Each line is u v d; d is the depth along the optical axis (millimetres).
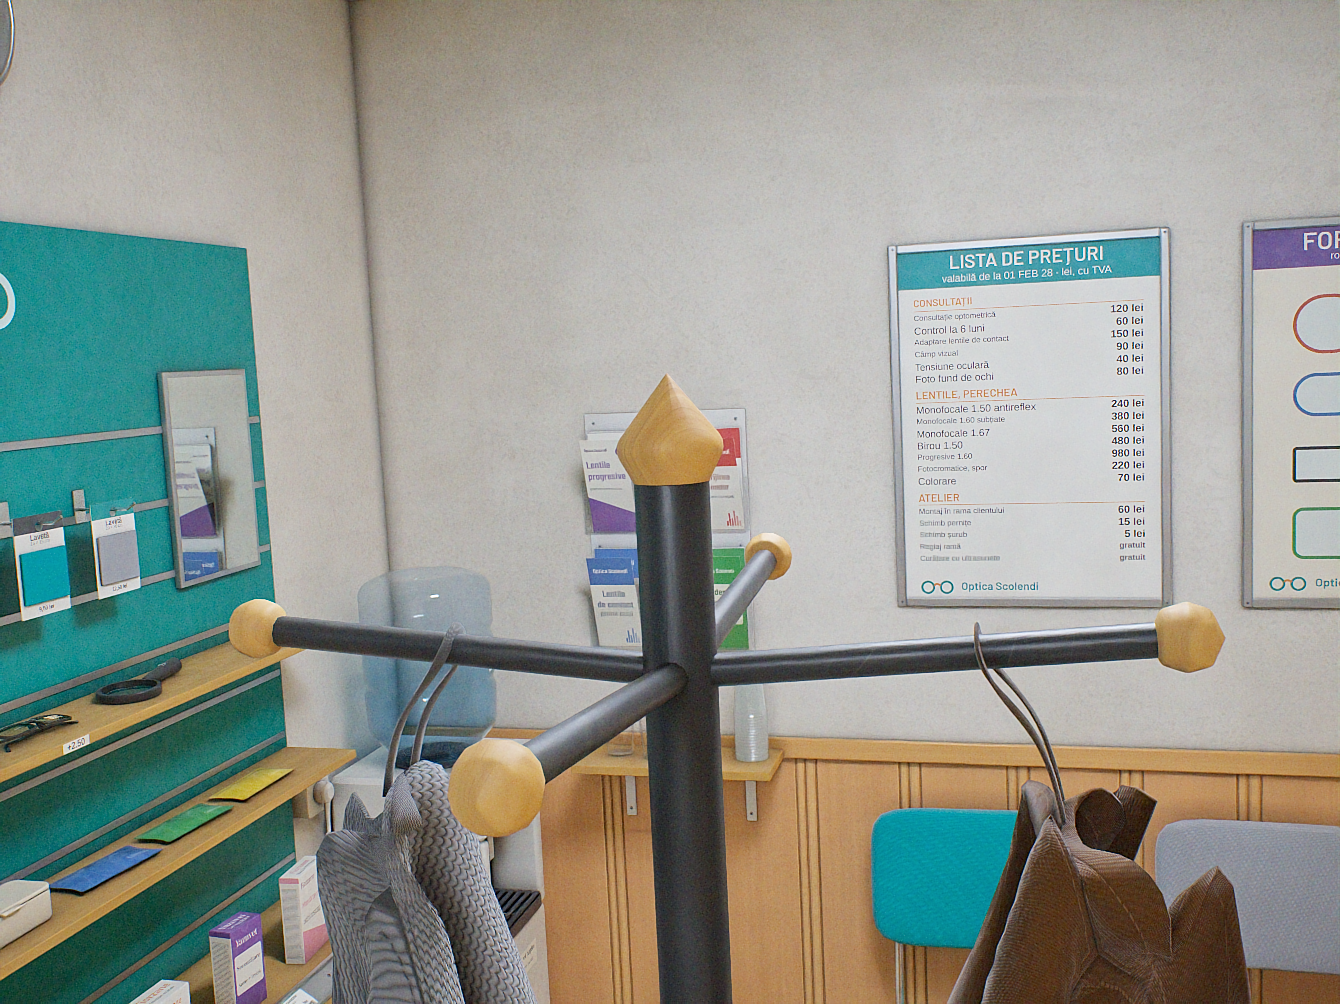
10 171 1908
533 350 2857
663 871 560
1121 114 2498
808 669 540
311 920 2265
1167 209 2497
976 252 2590
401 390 2949
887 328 2657
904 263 2628
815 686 2783
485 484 2923
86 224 2060
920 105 2590
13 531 1792
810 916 2849
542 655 571
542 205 2814
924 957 2794
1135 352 2536
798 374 2715
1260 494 2508
